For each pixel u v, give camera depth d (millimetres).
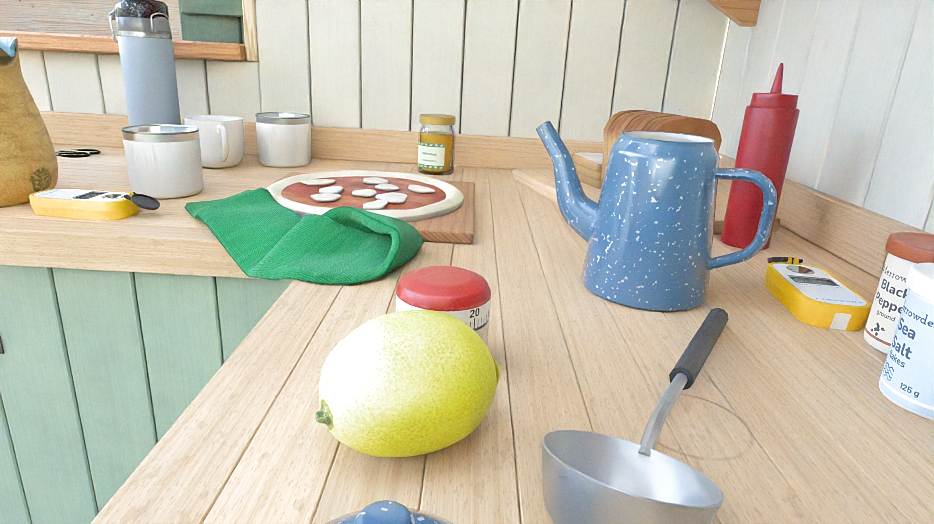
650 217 478
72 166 932
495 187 952
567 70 1074
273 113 1051
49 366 688
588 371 393
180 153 756
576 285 546
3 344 679
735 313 503
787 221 788
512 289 528
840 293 501
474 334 301
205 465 285
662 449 316
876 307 450
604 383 379
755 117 649
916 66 593
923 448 330
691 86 1080
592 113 1098
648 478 271
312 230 569
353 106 1100
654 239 481
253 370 372
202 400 337
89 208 656
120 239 614
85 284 653
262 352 394
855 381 400
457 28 1053
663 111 1096
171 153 748
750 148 658
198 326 668
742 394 375
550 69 1074
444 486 280
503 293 518
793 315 505
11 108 675
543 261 608
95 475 739
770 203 467
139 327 672
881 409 367
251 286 651
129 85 951
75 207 657
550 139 549
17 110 681
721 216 756
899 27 620
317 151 1113
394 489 276
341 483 278
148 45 934
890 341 438
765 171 655
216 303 661
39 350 681
